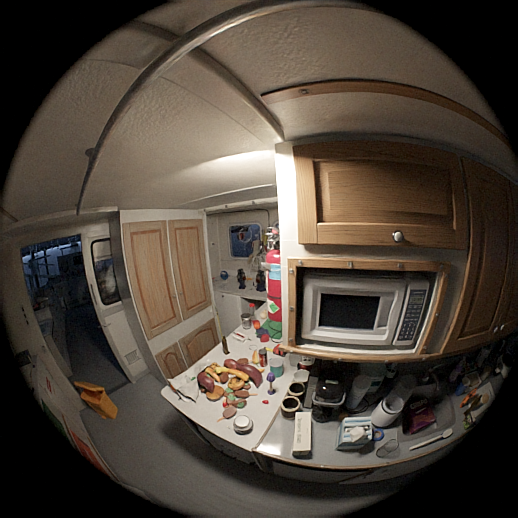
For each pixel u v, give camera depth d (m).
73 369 0.886
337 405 0.412
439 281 0.302
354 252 0.413
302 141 0.412
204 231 1.945
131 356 1.382
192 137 0.353
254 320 1.443
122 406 0.856
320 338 0.509
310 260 0.459
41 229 0.487
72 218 0.719
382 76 0.111
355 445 0.277
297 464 0.275
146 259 1.282
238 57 0.120
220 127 0.330
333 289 0.478
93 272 1.100
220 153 0.489
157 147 0.353
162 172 0.553
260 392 0.709
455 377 0.299
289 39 0.083
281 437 0.426
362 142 0.327
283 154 0.444
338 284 0.459
